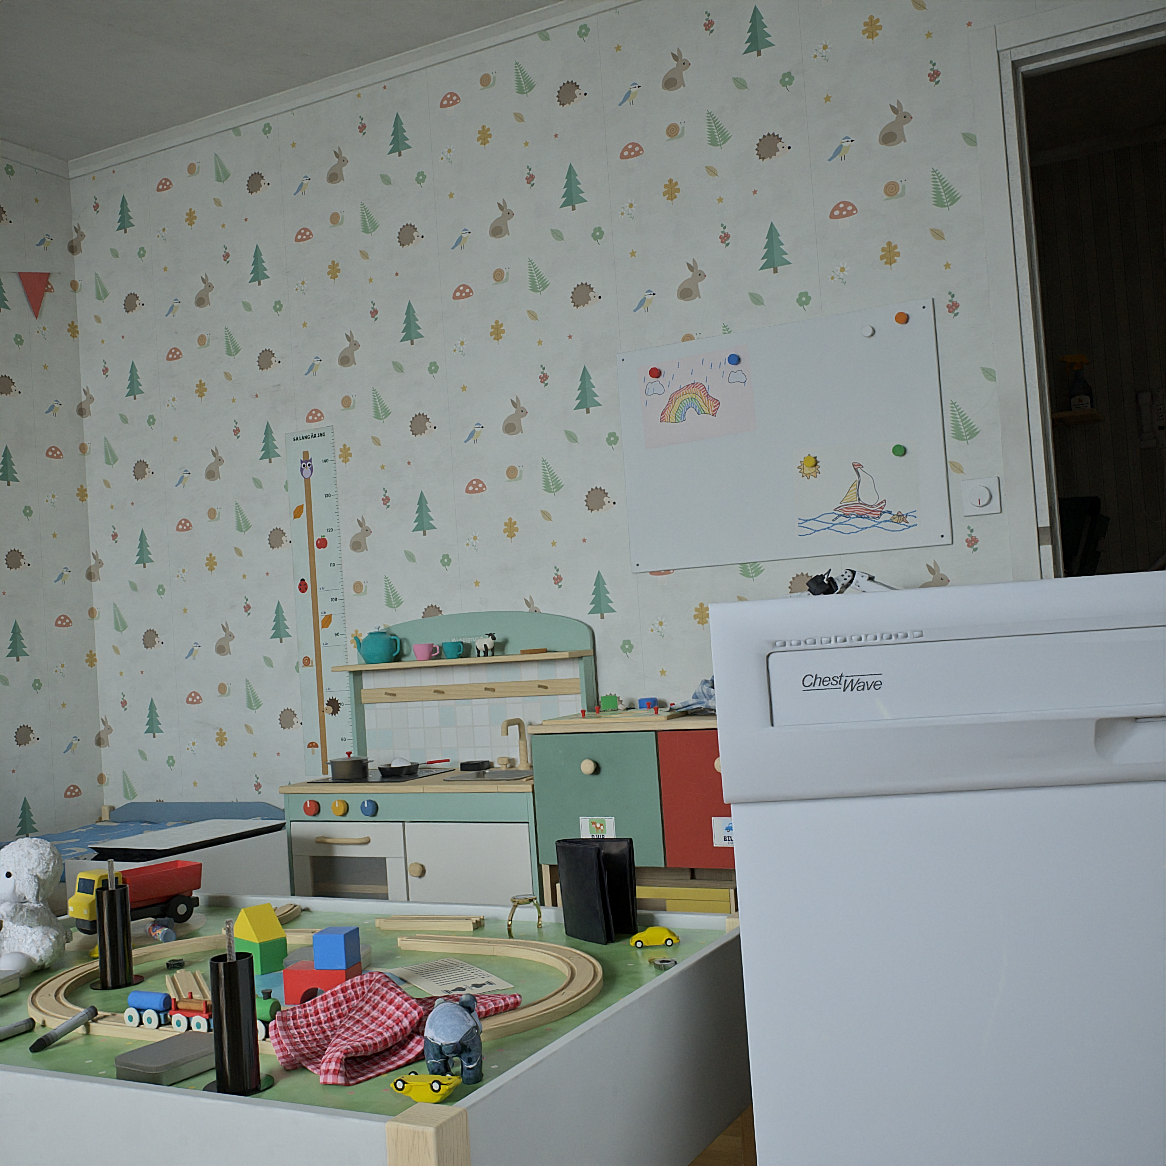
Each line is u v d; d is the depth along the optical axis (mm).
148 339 4137
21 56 3503
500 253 3537
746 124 3212
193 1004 1394
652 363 3314
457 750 3562
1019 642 800
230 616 3978
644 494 3324
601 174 3396
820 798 839
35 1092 1255
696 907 2803
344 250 3780
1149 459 4653
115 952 1654
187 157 4062
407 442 3677
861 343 3066
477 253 3571
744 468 3200
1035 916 821
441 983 1551
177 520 4079
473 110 3578
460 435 3595
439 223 3628
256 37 3488
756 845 843
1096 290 4736
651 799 2831
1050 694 797
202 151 4034
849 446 3078
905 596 807
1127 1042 813
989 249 2931
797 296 3151
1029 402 2902
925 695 806
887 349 3037
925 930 829
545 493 3471
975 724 800
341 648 3781
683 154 3289
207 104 3888
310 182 3838
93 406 4249
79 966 1730
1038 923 821
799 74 3149
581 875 1715
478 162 3570
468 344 3584
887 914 832
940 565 2992
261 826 3046
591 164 3409
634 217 3352
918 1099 826
